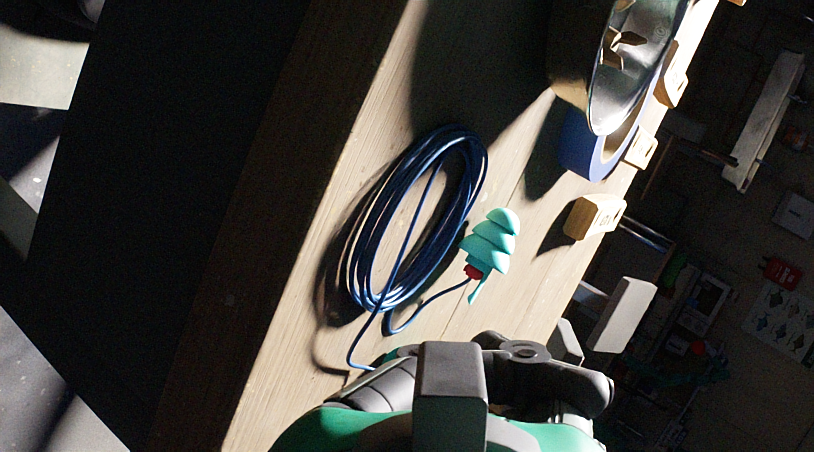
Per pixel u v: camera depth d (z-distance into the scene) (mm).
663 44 392
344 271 279
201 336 265
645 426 5778
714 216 5503
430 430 127
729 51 5404
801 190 5174
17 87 715
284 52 260
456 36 260
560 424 163
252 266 252
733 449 5431
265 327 251
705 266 5543
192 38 283
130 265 302
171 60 289
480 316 494
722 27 5422
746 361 5390
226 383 259
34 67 722
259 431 285
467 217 368
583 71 296
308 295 263
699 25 684
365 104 232
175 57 287
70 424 1383
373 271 302
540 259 564
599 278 5378
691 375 4943
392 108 247
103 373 338
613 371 4019
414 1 224
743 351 5402
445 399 126
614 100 382
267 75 264
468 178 327
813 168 5125
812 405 5135
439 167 297
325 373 313
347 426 154
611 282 5335
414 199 301
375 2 226
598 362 5388
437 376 135
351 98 231
